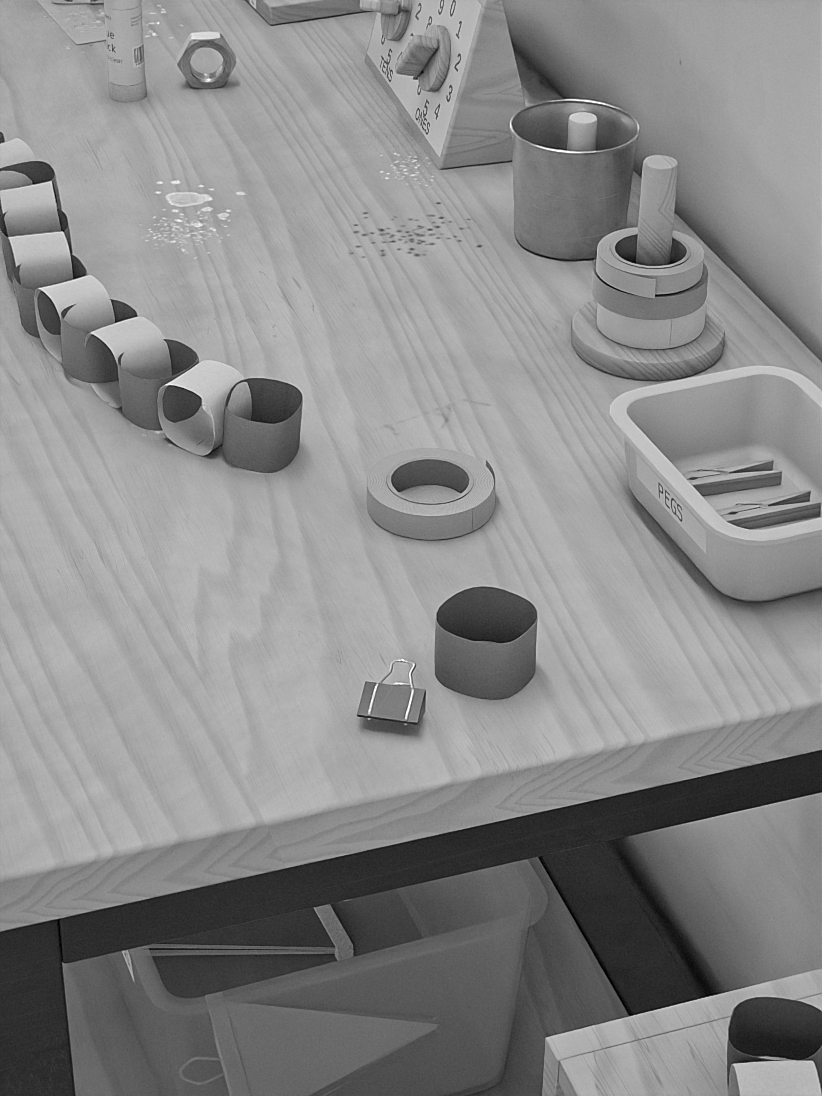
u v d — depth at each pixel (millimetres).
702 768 1213
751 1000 1102
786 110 1528
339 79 1888
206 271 1607
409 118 1814
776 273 1584
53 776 1158
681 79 1675
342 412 1453
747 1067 1053
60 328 1519
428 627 1266
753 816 1786
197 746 1179
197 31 1969
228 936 1900
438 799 1162
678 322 1487
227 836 1129
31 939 1150
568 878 1987
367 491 1353
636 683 1227
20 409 1451
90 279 1498
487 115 1734
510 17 1981
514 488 1383
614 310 1483
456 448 1419
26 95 1853
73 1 2012
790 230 1553
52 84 1872
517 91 1730
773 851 1761
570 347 1525
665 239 1478
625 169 1602
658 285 1463
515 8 1966
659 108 1720
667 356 1488
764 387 1394
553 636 1260
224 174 1737
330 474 1393
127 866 1118
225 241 1645
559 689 1222
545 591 1295
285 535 1338
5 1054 1186
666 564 1319
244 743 1181
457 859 1219
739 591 1279
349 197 1707
